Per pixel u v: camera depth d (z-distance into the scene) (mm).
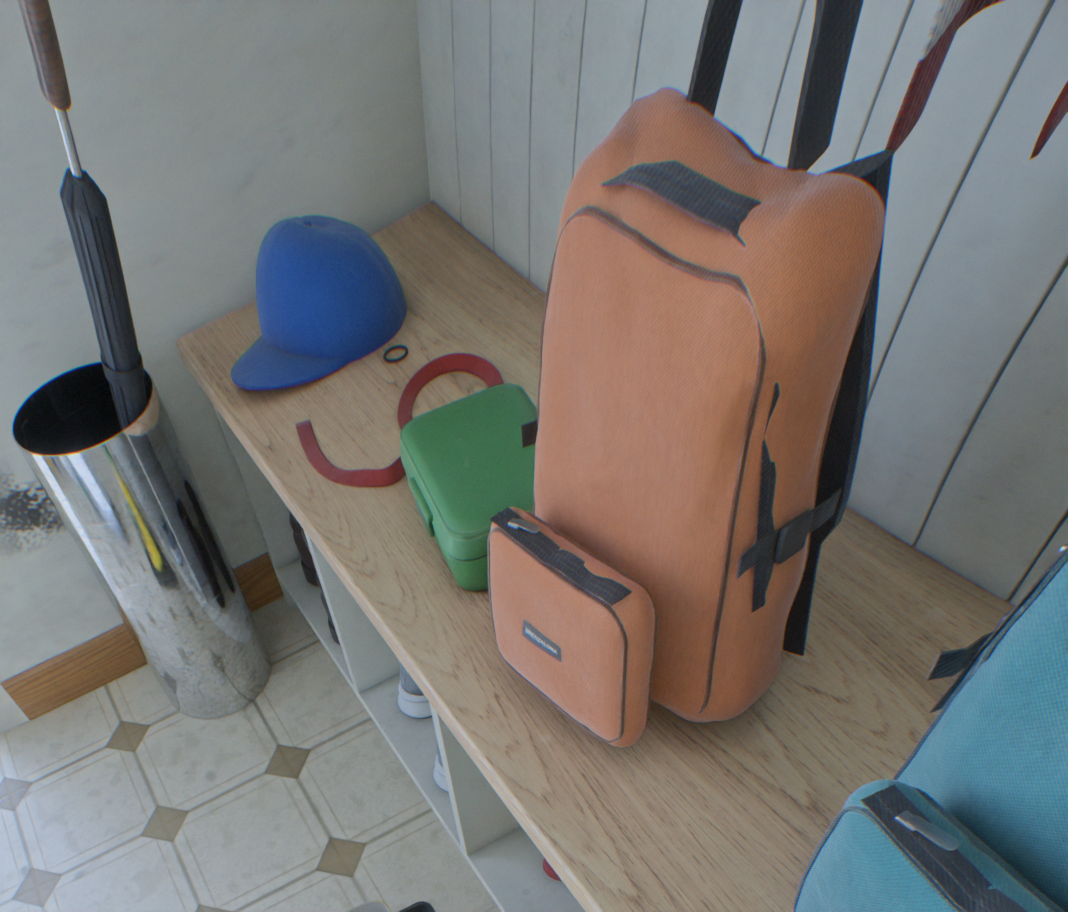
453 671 805
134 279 1194
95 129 1102
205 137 1141
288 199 1209
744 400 484
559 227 542
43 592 1441
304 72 1149
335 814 1343
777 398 483
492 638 816
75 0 1055
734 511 534
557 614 624
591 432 576
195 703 1475
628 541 600
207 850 1361
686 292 480
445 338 1088
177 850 1373
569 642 631
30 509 1338
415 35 1179
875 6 676
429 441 864
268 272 1063
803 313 451
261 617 1617
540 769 726
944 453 702
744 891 631
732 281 457
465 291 1129
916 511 742
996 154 630
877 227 449
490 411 867
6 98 1068
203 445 1377
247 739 1466
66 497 1160
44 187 1112
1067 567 386
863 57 684
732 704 655
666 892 644
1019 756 415
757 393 478
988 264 643
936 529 733
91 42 1071
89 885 1375
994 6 626
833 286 448
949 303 667
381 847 1292
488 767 742
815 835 642
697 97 498
